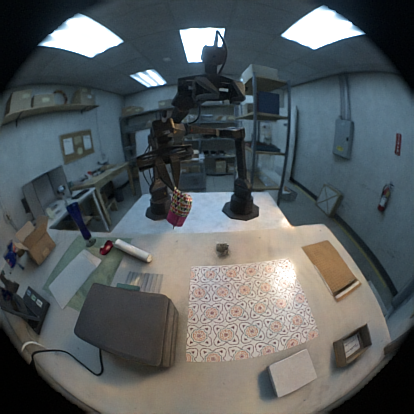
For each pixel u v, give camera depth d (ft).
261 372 0.519
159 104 9.492
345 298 0.843
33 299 0.584
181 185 6.964
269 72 3.720
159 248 1.709
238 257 1.557
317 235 1.727
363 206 4.430
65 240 1.727
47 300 0.748
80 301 0.932
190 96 0.821
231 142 12.732
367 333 0.335
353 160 4.751
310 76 5.085
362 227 4.483
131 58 3.780
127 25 1.247
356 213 4.946
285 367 0.463
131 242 1.793
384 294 1.897
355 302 0.746
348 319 0.636
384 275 2.483
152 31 2.096
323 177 7.586
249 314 0.984
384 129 2.103
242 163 2.104
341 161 5.698
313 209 7.661
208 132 1.529
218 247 1.609
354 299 0.780
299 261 1.403
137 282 1.098
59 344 0.389
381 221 3.221
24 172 2.429
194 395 0.383
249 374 0.523
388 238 2.697
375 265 3.228
